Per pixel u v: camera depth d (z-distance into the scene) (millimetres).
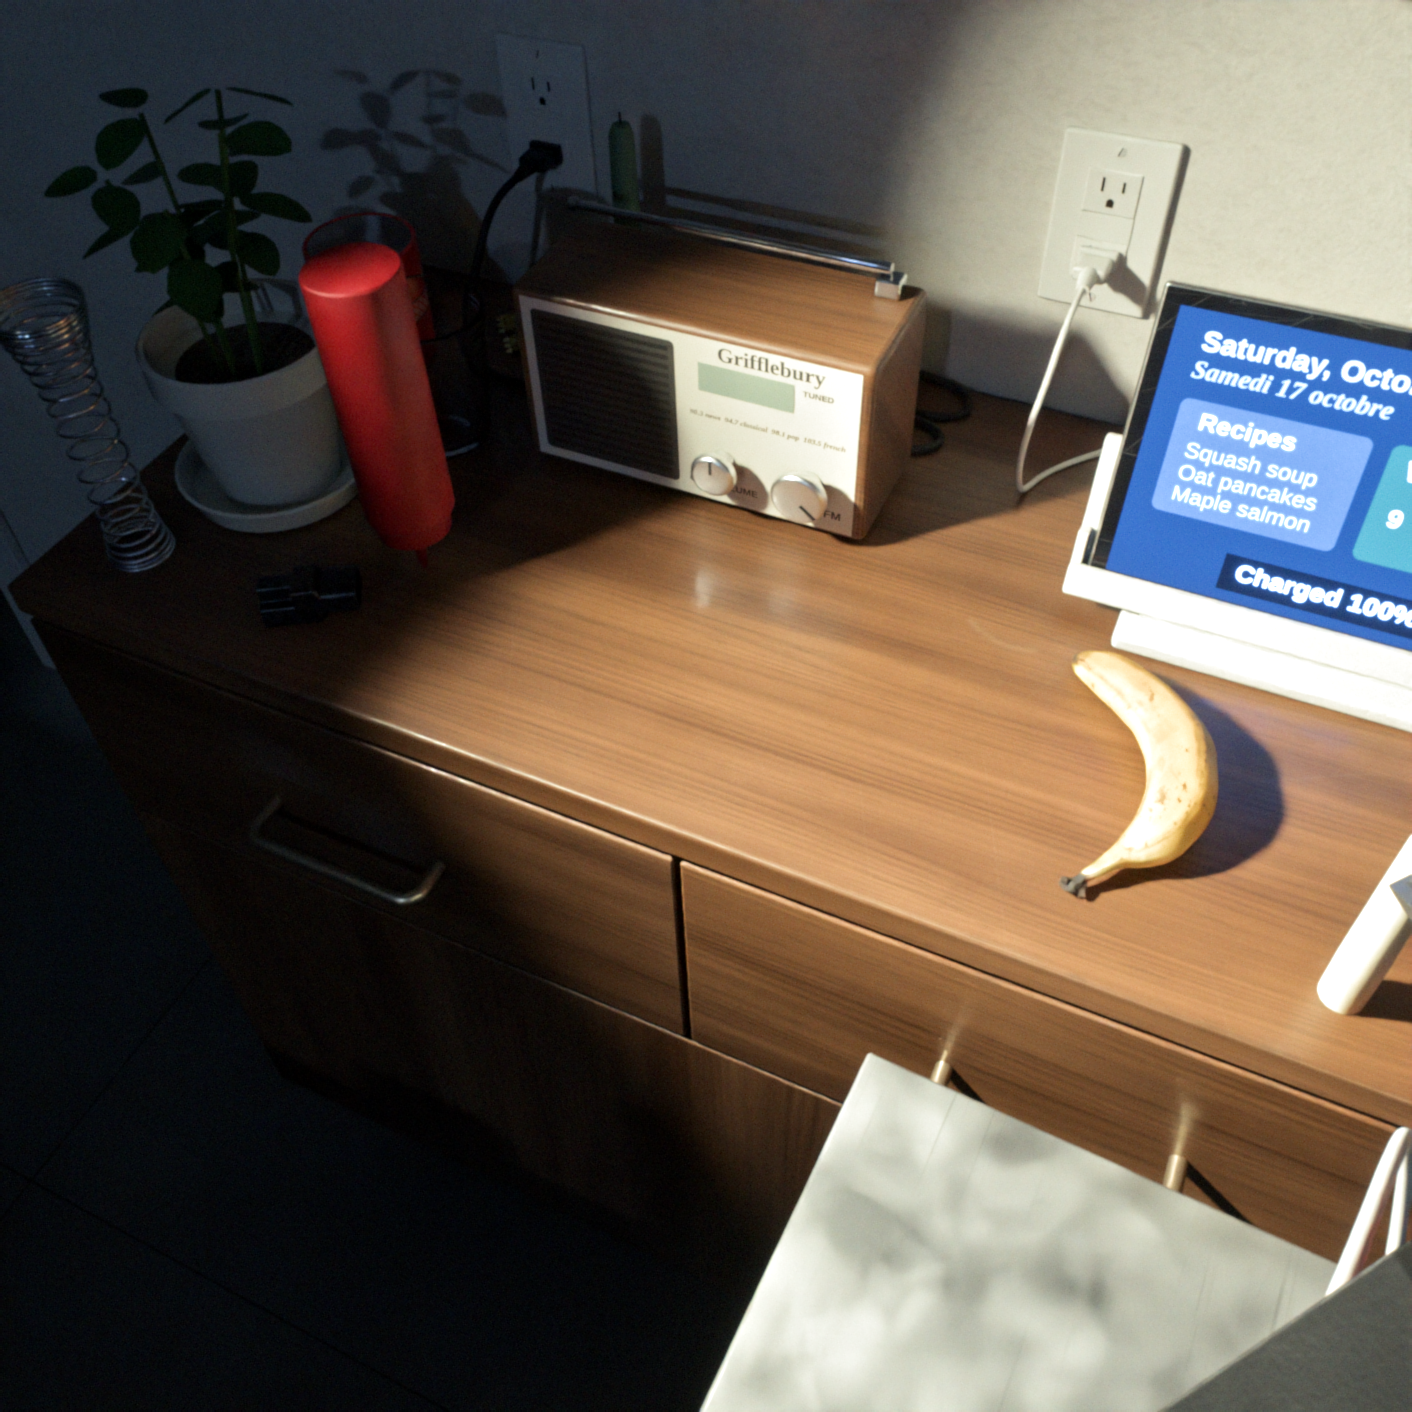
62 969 1606
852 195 898
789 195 919
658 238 851
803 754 733
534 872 801
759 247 811
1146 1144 708
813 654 784
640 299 803
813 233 931
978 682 765
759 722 750
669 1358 1288
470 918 885
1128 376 900
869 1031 755
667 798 716
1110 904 661
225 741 864
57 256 1315
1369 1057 602
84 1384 1290
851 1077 802
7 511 1718
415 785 791
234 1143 1450
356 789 829
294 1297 1338
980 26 788
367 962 1020
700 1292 1328
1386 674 729
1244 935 647
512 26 923
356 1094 1265
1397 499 692
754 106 885
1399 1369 182
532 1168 1185
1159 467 736
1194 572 755
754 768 728
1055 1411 551
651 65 897
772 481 834
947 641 788
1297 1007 620
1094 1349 566
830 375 760
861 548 846
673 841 708
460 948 925
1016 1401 554
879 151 868
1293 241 794
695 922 757
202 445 842
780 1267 593
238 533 877
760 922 726
